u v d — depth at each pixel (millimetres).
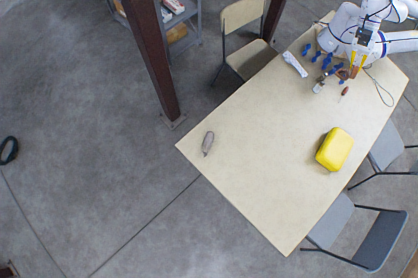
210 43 2071
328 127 1074
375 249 890
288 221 963
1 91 1981
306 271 1567
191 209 1697
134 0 667
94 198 1713
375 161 1318
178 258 1606
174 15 1591
